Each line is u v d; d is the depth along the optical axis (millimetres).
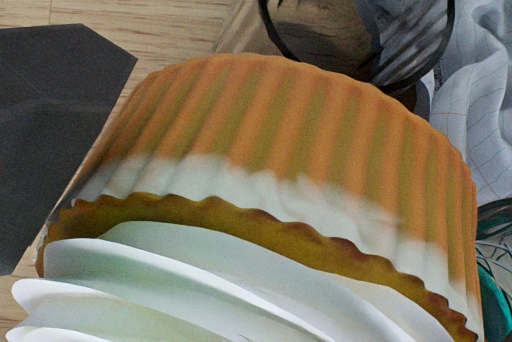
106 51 134
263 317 122
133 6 428
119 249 125
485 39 423
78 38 132
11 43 118
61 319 130
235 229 125
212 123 135
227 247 123
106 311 127
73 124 116
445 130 398
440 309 130
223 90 140
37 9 420
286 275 122
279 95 138
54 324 130
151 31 428
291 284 122
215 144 132
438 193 140
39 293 136
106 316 126
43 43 124
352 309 122
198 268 119
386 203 131
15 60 115
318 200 126
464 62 425
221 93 139
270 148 131
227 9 436
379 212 129
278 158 130
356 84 141
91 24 424
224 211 125
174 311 120
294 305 121
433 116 403
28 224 124
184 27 431
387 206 130
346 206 127
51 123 113
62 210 139
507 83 439
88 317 127
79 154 122
